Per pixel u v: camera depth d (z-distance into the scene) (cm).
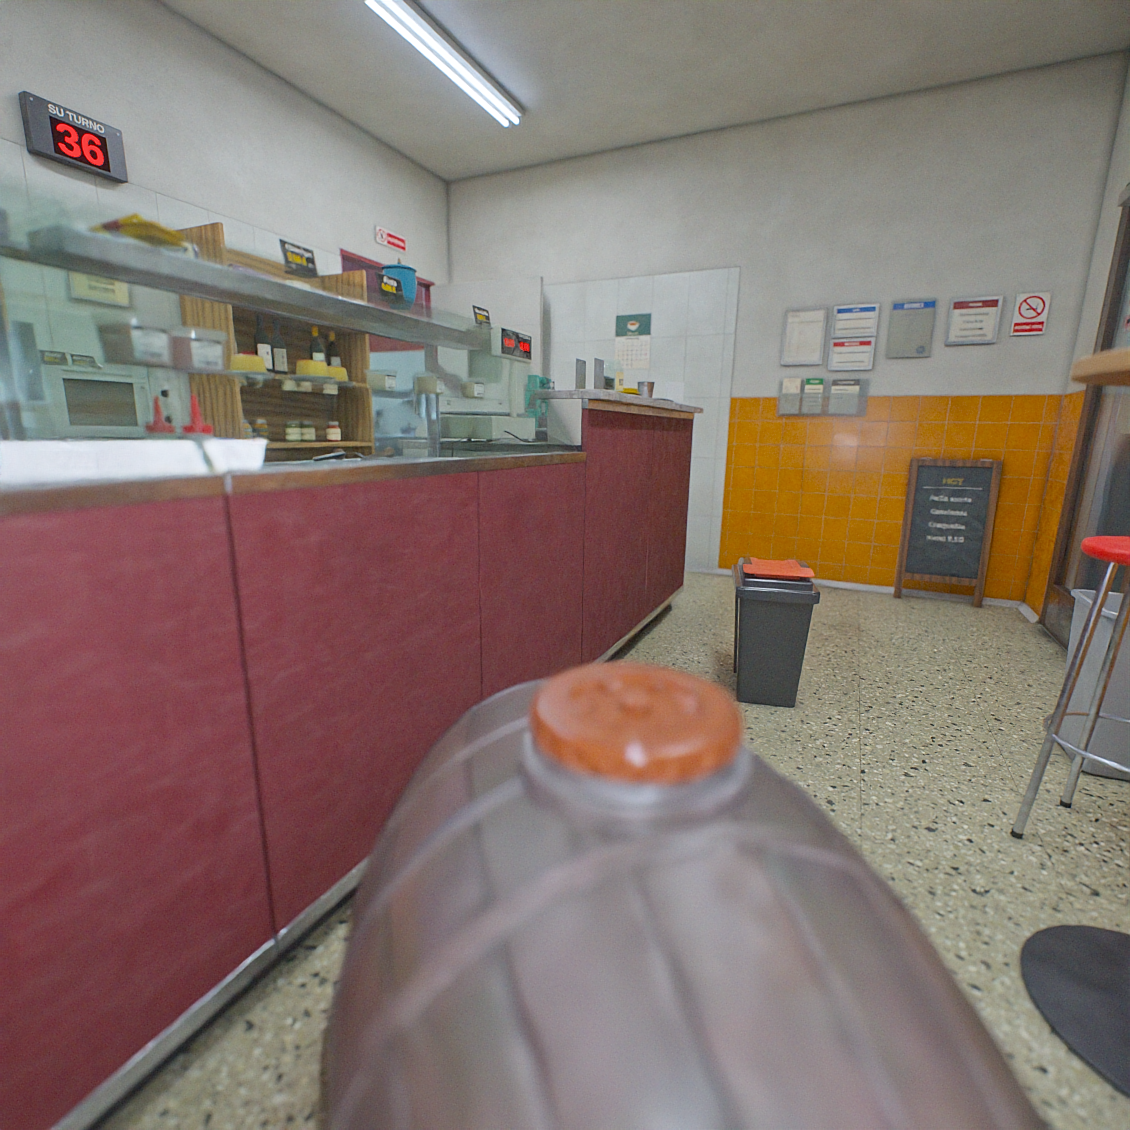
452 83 324.6
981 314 330.3
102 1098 76.4
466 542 137.2
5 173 225.4
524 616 166.8
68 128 236.7
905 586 373.2
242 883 92.3
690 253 390.1
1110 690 168.4
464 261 461.0
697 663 256.1
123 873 76.0
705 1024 37.8
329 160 356.2
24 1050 68.2
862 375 361.7
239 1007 101.3
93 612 69.7
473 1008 42.9
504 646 158.4
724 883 46.5
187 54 279.0
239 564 85.9
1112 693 168.4
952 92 318.6
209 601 82.4
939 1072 37.9
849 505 377.9
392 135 383.3
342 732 108.1
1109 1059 93.7
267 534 89.6
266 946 97.5
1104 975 107.8
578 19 272.6
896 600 359.5
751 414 392.4
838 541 384.7
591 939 43.4
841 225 351.5
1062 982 106.7
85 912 72.4
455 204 455.0
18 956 66.7
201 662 82.4
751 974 40.4
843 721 206.2
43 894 68.2
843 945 43.8
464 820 58.6
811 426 378.5
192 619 80.5
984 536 341.9
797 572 205.6
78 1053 73.5
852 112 338.8
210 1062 92.5
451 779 67.7
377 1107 43.3
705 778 53.3
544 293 437.5
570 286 428.1
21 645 63.8
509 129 355.8
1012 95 308.7
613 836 51.1
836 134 344.0
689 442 312.0
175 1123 84.3
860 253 350.2
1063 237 310.8
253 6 267.6
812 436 379.3
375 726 116.0
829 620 318.6
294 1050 94.5
